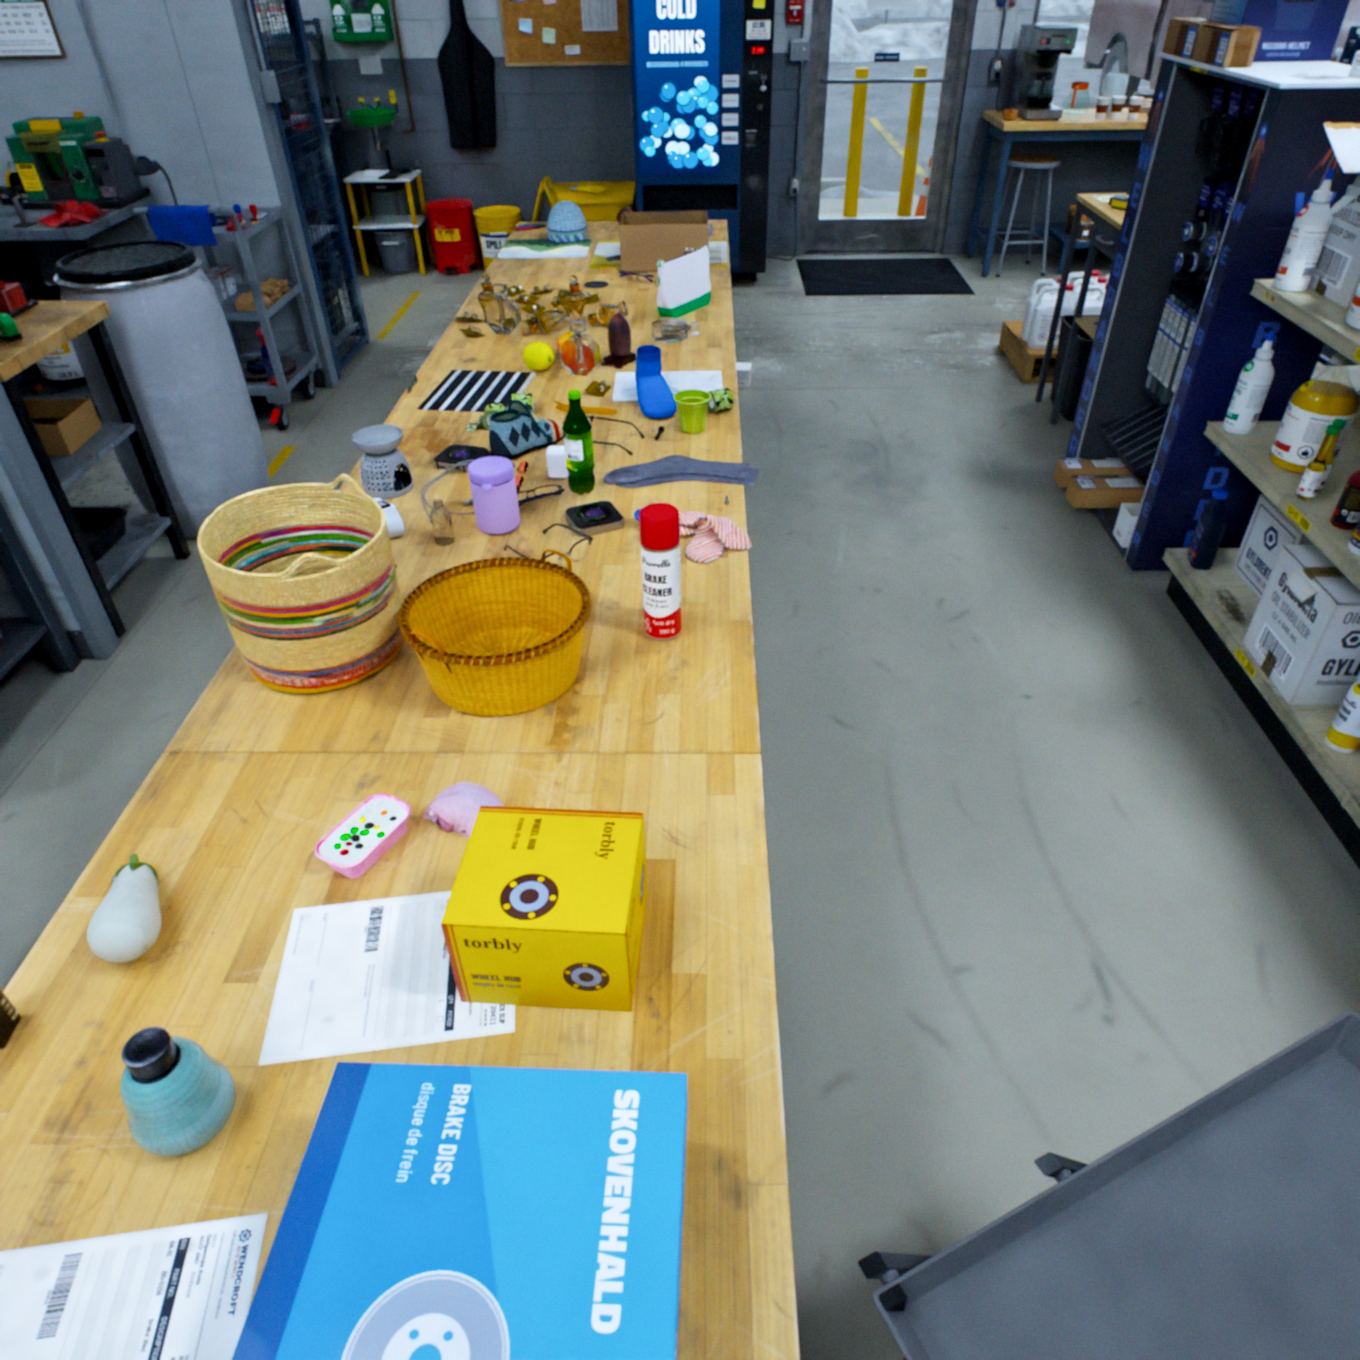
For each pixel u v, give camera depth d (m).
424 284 6.292
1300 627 2.449
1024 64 5.780
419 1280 0.764
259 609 1.451
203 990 1.132
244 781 1.414
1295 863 2.296
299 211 4.448
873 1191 1.710
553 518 2.044
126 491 3.956
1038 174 6.106
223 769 1.435
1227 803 2.457
